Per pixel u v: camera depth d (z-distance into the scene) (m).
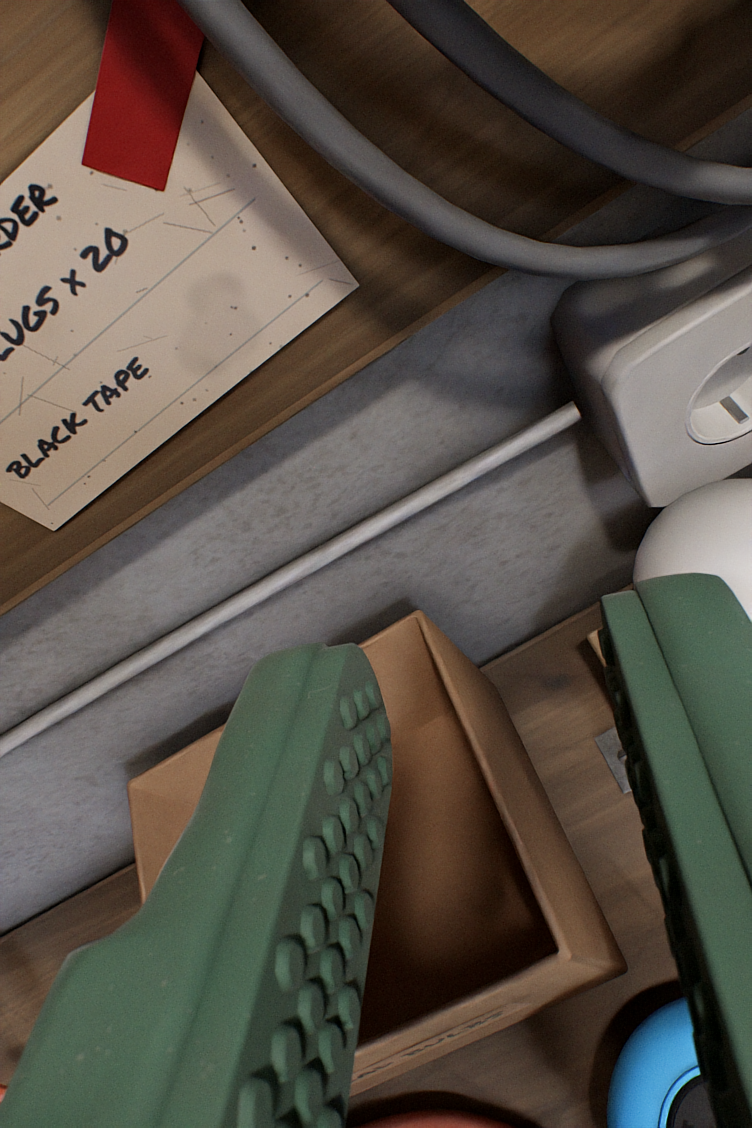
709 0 0.181
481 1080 0.337
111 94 0.157
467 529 0.337
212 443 0.236
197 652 0.343
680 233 0.189
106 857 0.471
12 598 0.259
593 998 0.331
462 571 0.359
